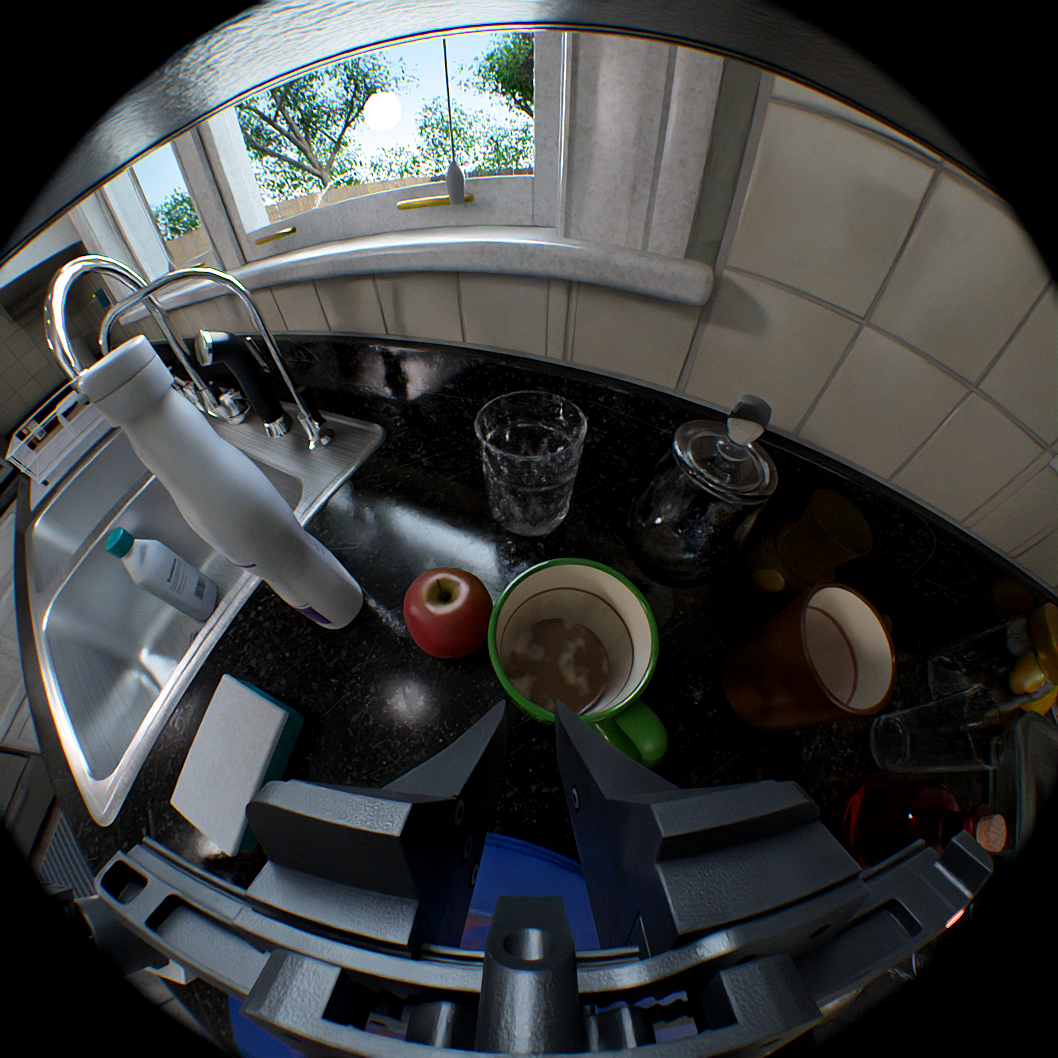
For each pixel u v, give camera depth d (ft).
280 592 0.608
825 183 0.286
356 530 0.966
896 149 0.171
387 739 0.642
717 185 0.394
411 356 1.006
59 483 1.282
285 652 0.744
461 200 0.540
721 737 0.624
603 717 0.409
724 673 0.684
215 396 1.378
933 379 0.396
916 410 0.463
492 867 0.397
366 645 0.766
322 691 0.695
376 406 1.299
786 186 0.327
